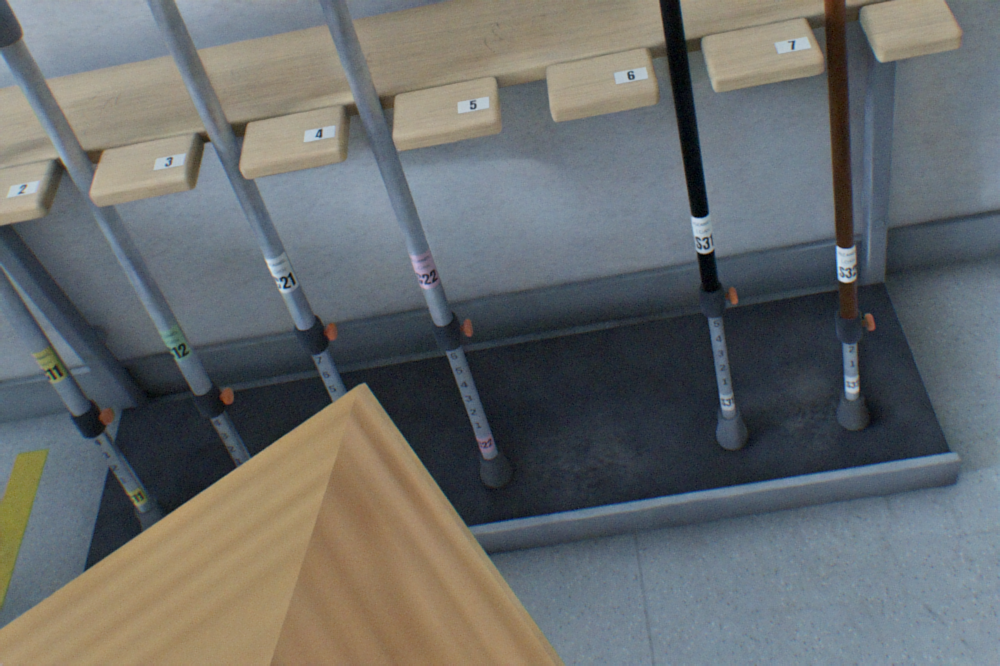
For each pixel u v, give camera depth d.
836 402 1.365
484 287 1.511
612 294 1.520
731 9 1.049
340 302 1.513
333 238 1.422
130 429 1.544
